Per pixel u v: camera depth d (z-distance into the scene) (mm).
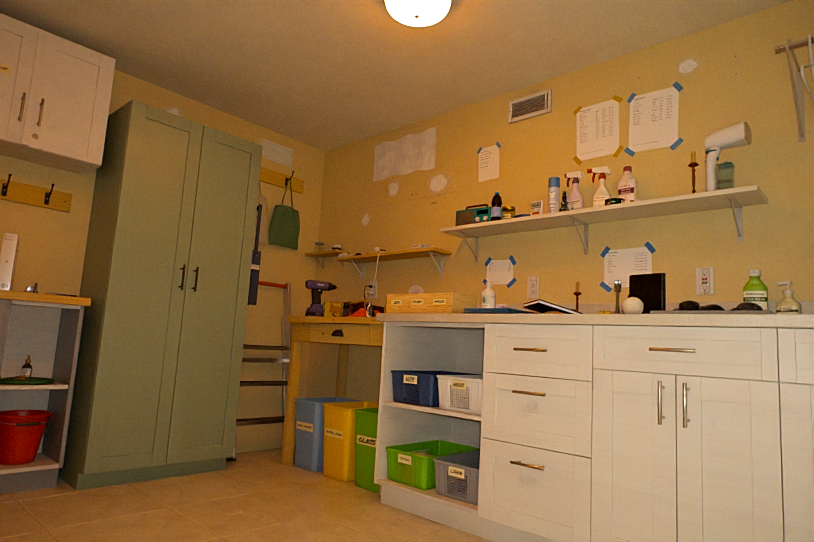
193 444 2861
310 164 4054
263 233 3652
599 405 1856
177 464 2855
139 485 2636
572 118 2751
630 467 1767
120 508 2280
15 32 2474
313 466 3109
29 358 2651
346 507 2476
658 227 2389
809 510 1437
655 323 1744
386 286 3506
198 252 2921
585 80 2730
